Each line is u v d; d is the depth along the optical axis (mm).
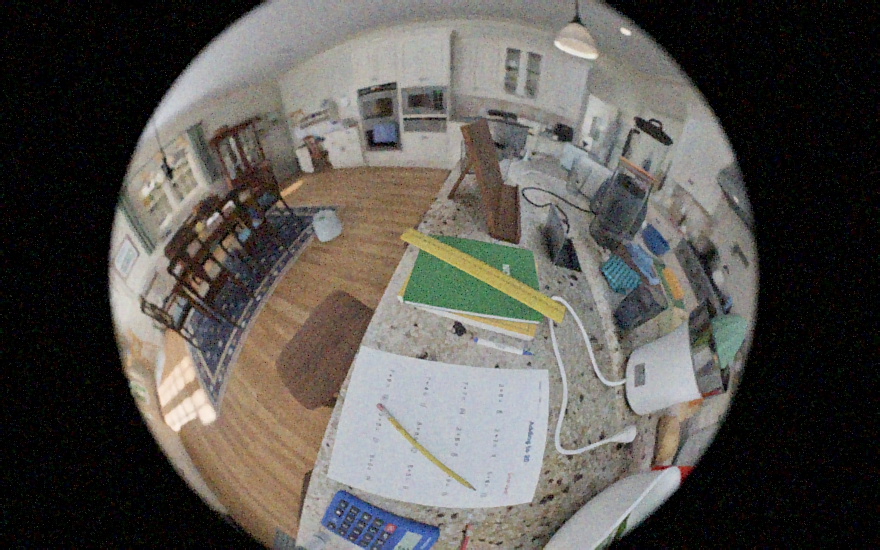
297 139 3181
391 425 174
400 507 96
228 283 1393
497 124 814
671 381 70
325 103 2308
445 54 1230
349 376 213
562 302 278
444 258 299
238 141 1590
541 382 202
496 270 283
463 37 1022
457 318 263
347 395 194
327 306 583
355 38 1094
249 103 1350
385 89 1806
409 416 183
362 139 2747
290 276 1468
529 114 2023
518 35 837
